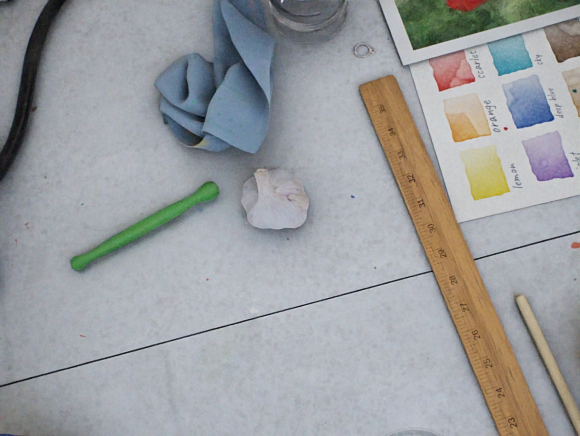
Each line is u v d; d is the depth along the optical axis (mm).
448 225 775
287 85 852
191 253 793
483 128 814
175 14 895
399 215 790
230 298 774
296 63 860
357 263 776
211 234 799
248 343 756
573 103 816
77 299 786
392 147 809
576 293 748
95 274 794
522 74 832
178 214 799
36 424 746
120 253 799
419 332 747
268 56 836
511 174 794
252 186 770
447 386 728
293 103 843
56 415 747
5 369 767
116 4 907
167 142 839
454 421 716
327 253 782
